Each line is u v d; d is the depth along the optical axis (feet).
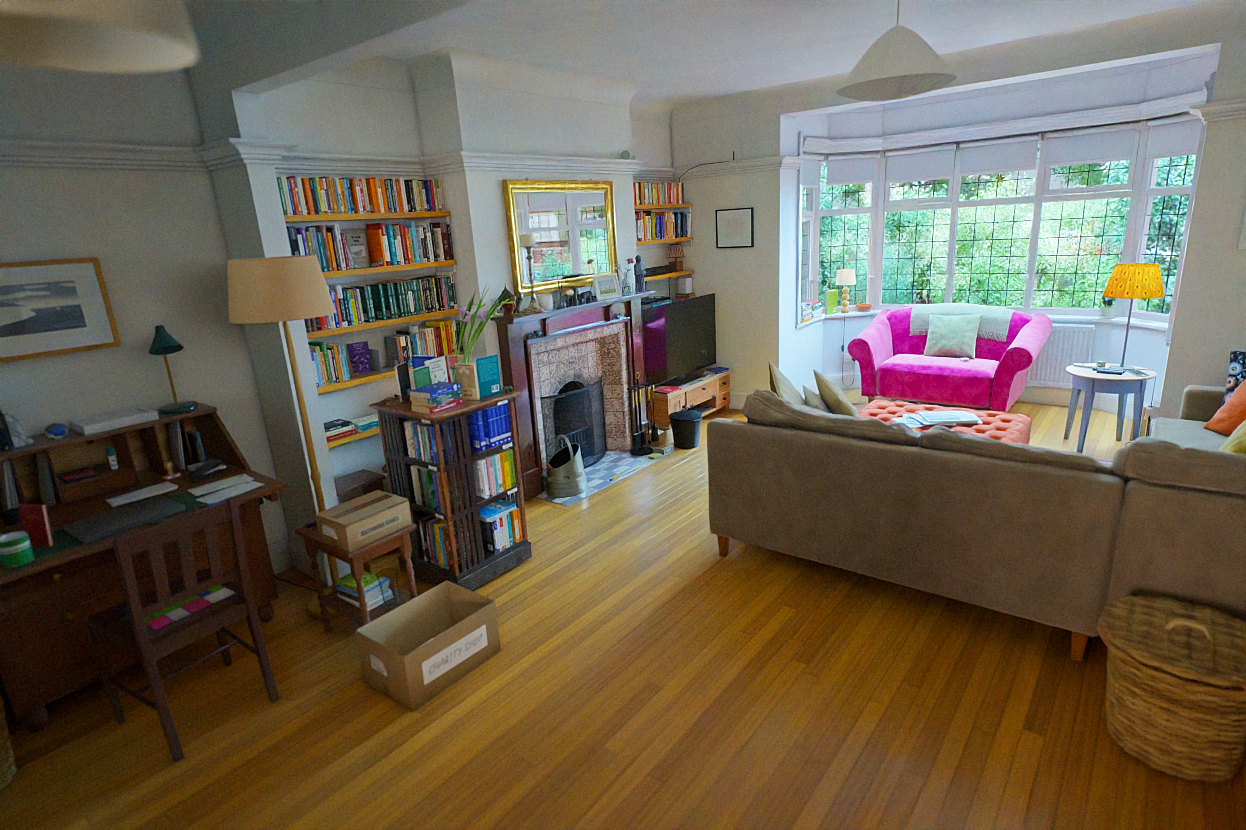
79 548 7.707
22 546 7.333
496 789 7.182
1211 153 12.876
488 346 13.754
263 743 8.062
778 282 18.826
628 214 16.733
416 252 12.915
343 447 12.888
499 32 11.003
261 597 10.375
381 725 8.223
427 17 6.835
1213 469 7.439
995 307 18.821
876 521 9.675
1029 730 7.559
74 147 9.100
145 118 9.872
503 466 11.320
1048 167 18.301
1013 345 17.114
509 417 11.390
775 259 18.713
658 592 10.754
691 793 6.982
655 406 18.211
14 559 7.298
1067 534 8.218
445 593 9.935
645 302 18.414
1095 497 7.942
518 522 11.737
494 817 6.846
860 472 9.646
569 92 14.640
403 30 7.179
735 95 17.959
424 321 13.875
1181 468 7.549
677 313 18.545
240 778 7.564
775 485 10.550
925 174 19.968
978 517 8.791
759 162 18.153
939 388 18.112
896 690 8.283
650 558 11.847
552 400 15.452
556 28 10.966
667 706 8.235
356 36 7.592
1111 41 13.331
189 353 10.667
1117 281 14.793
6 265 8.848
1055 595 8.475
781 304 19.070
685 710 8.152
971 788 6.860
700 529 12.831
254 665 9.552
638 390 16.648
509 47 11.941
